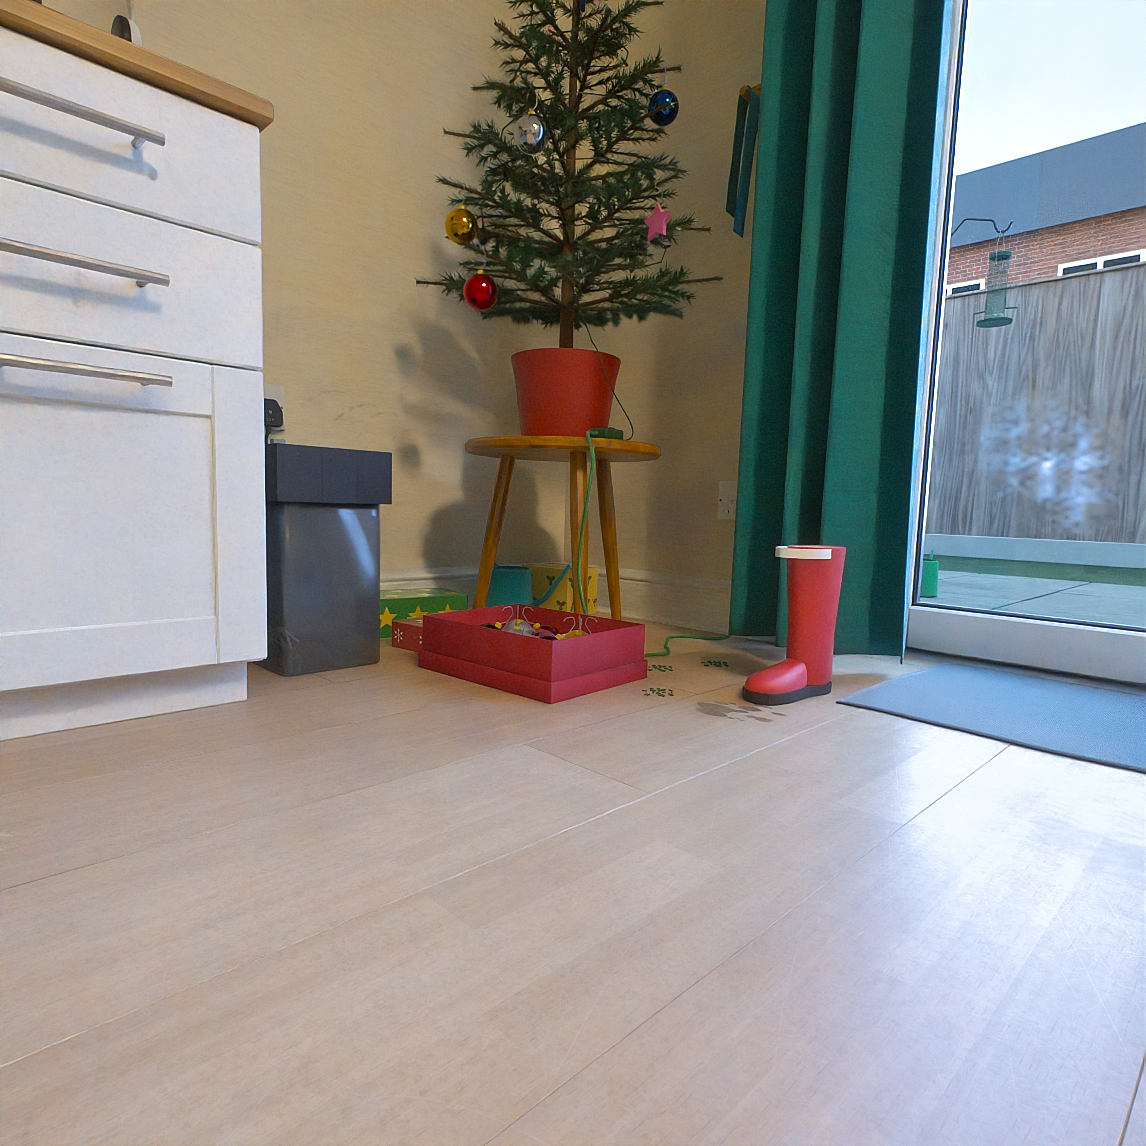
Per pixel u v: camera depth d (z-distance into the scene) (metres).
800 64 1.297
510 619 1.341
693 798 0.692
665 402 1.724
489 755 0.791
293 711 0.931
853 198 1.166
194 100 0.823
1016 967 0.449
